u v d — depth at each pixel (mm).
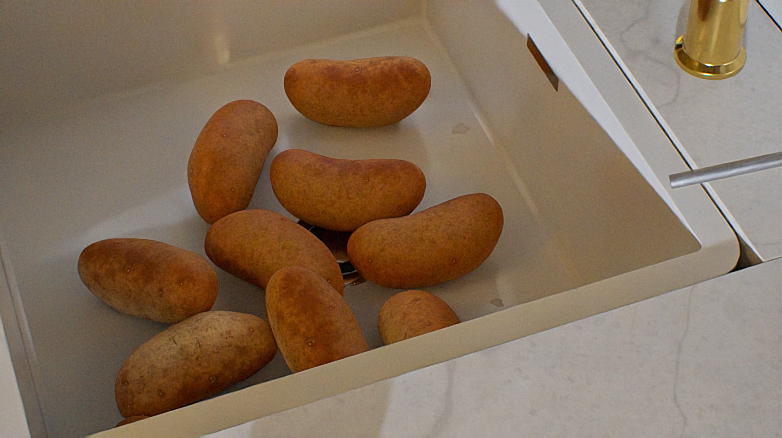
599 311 965
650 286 978
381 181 1230
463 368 930
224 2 1363
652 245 1081
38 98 1365
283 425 903
